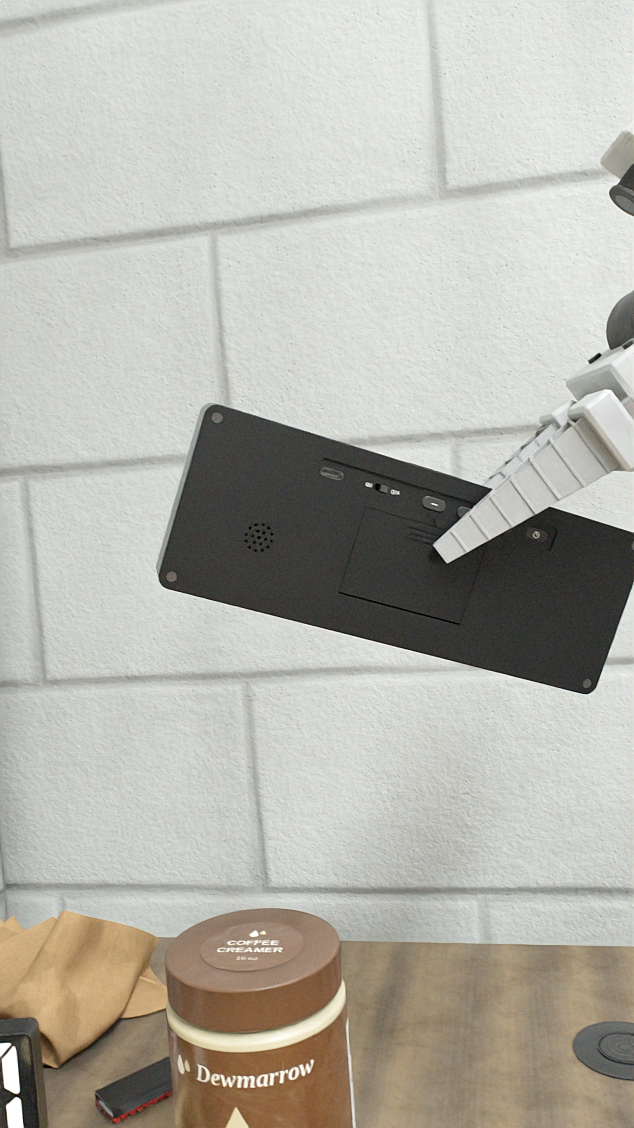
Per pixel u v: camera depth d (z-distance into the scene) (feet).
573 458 1.094
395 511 1.164
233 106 2.687
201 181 2.721
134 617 2.864
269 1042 1.271
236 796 2.845
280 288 2.702
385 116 2.608
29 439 2.884
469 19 2.546
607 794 2.633
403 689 2.721
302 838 2.813
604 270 2.531
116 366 2.813
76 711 2.924
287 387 2.719
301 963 1.329
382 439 2.683
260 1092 1.271
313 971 1.305
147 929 2.935
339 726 2.766
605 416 1.062
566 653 1.255
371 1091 1.816
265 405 2.736
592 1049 1.894
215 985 1.284
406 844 2.754
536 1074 1.833
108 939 2.125
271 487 1.125
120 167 2.764
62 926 2.039
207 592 1.134
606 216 2.520
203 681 2.846
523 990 2.147
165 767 2.882
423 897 2.767
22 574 2.922
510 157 2.553
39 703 2.946
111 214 2.780
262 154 2.682
